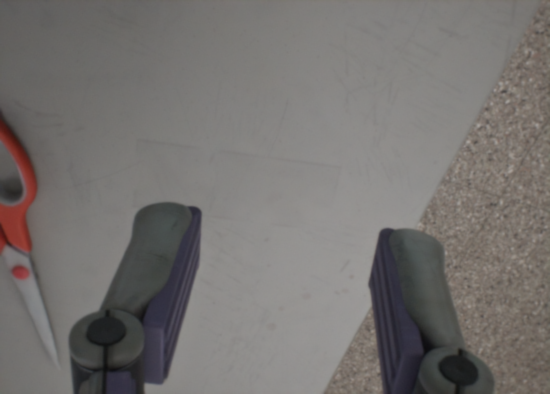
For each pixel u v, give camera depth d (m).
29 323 0.499
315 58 0.393
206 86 0.401
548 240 1.438
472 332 1.577
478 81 0.401
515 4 0.377
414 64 0.395
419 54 0.392
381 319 0.133
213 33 0.384
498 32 0.385
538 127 1.296
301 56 0.392
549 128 1.297
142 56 0.391
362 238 0.461
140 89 0.402
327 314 0.498
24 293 0.474
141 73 0.396
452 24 0.383
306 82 0.400
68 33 0.383
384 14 0.379
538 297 1.523
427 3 0.376
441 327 0.120
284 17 0.380
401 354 0.116
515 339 1.591
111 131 0.416
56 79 0.398
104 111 0.409
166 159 0.427
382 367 0.127
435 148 0.425
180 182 0.436
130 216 0.450
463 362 0.112
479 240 1.437
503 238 1.434
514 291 1.513
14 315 0.495
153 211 0.140
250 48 0.389
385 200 0.445
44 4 0.374
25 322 0.499
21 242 0.447
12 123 0.413
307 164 0.430
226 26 0.382
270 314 0.497
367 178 0.436
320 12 0.378
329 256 0.469
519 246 1.446
